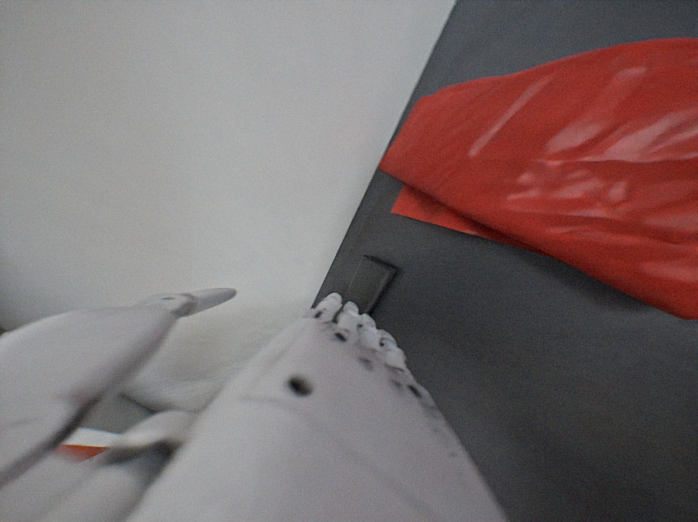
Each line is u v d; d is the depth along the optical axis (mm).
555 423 99
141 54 82
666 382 73
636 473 80
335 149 156
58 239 113
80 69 78
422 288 159
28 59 71
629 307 78
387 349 108
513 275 108
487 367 123
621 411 82
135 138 99
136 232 130
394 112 157
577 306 90
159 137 102
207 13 82
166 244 146
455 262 135
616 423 83
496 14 106
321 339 55
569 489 97
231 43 91
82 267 130
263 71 103
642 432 78
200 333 254
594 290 85
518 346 109
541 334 101
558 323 95
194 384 370
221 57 93
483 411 127
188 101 98
